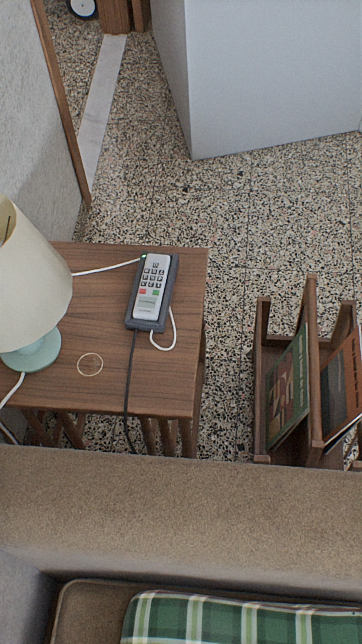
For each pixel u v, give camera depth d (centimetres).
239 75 192.0
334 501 92.5
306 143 219.9
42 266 93.5
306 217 202.3
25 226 90.1
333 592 102.1
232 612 97.5
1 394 112.8
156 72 244.4
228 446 163.3
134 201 209.7
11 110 138.4
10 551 97.9
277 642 95.0
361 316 181.9
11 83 137.5
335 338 162.4
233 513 92.2
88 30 260.9
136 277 120.7
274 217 203.0
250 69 191.0
